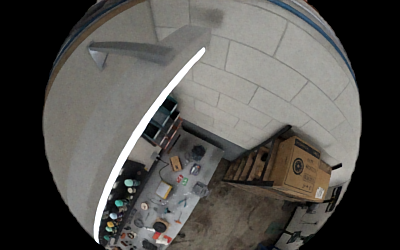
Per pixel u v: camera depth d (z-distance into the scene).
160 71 0.205
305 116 0.576
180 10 0.415
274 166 0.750
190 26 0.287
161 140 1.061
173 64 0.224
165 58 0.196
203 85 0.863
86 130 0.157
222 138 1.542
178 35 0.262
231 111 0.966
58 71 0.157
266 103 0.697
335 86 0.296
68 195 0.090
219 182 2.244
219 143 1.763
